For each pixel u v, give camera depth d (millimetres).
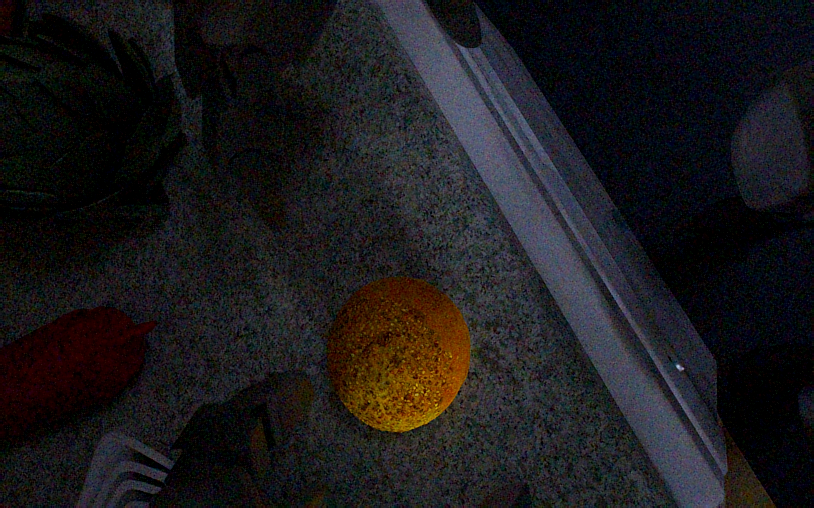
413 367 329
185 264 431
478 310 354
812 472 1060
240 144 274
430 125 373
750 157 565
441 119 382
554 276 394
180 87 440
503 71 727
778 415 1083
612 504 323
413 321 334
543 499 335
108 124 381
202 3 246
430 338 331
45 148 349
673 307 903
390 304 340
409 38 439
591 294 386
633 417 373
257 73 253
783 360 1052
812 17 1095
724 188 1132
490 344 350
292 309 398
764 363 1070
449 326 337
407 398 332
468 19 309
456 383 338
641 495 320
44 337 404
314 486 325
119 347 408
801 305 1079
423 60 434
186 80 311
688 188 1153
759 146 540
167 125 389
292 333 397
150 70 414
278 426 290
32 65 351
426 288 347
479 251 355
